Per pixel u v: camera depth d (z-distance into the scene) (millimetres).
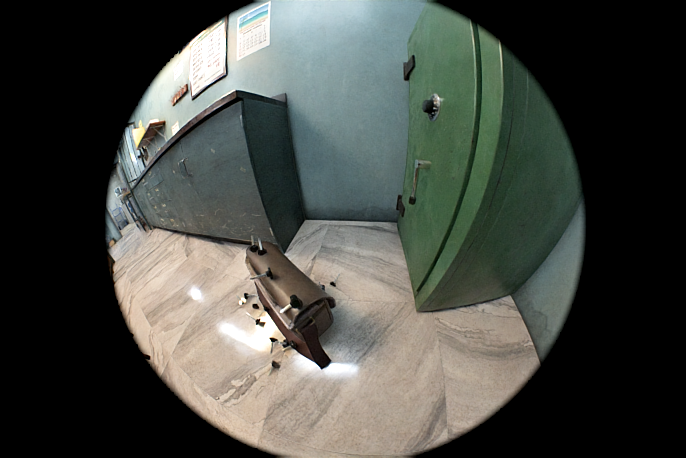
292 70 544
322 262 788
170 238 1002
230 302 537
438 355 336
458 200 277
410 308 527
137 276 461
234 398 190
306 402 240
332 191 1009
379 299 583
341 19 317
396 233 975
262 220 686
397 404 223
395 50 424
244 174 545
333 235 990
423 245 482
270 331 452
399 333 443
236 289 607
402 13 240
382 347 406
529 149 120
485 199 203
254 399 212
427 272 429
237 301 549
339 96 643
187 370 194
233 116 391
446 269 328
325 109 696
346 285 658
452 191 297
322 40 419
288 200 882
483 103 139
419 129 461
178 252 813
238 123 410
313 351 307
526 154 128
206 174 556
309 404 235
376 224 1079
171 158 495
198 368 227
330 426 173
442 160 331
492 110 126
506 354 222
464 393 184
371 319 508
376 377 314
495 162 161
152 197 737
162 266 641
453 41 111
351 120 723
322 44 437
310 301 323
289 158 837
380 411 211
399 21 286
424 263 458
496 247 261
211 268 711
